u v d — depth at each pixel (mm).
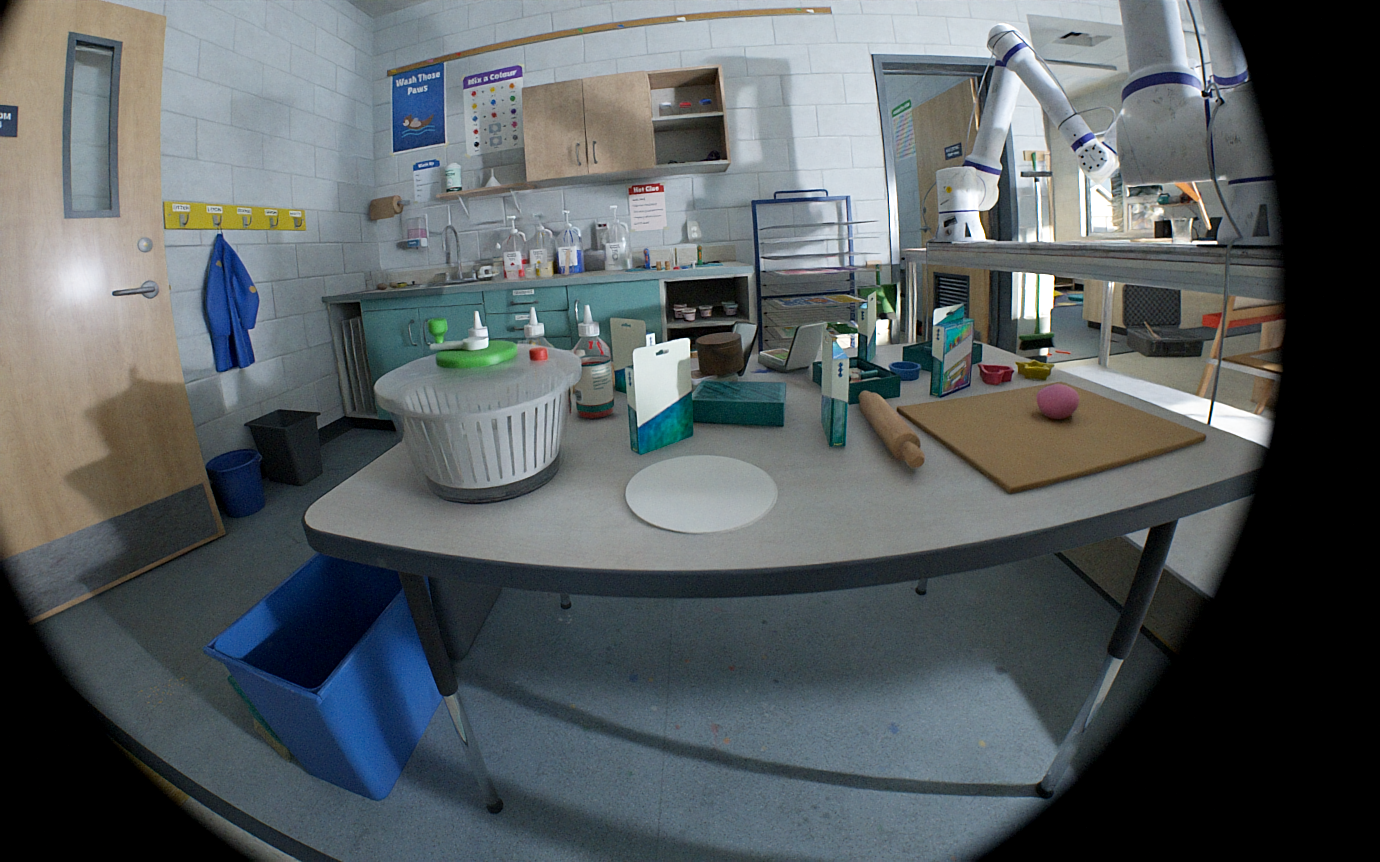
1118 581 740
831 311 2573
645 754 652
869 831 435
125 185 1084
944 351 619
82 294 965
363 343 2450
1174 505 259
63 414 886
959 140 2697
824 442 547
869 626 886
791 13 2398
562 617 1060
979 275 2640
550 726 725
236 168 1796
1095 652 594
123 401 1065
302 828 448
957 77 2847
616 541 392
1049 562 898
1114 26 2027
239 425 1744
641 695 797
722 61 2507
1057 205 5344
